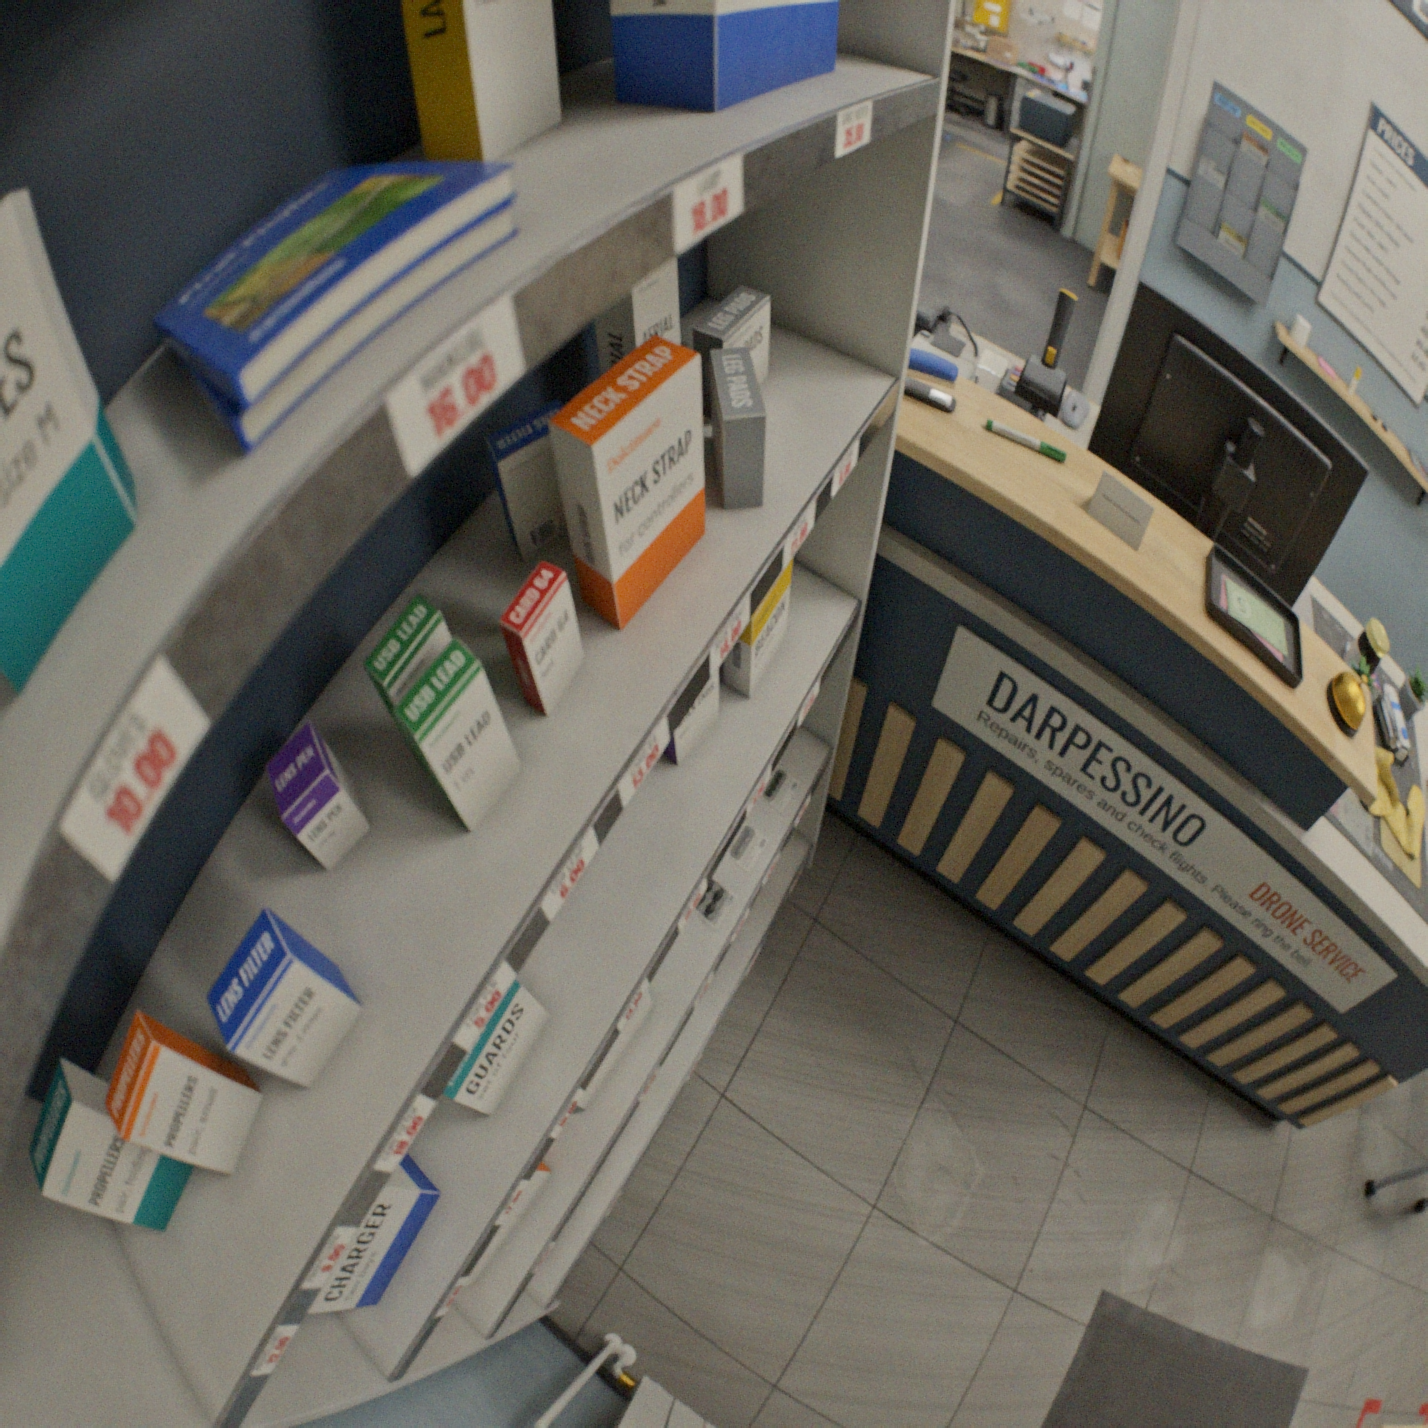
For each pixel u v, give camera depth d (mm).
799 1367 1146
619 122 339
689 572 582
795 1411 1089
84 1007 307
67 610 146
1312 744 650
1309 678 687
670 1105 1335
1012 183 4244
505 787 480
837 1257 1278
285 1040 326
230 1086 315
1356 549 1616
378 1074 373
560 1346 1085
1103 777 1051
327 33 254
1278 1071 1121
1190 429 803
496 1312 806
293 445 179
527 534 572
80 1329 134
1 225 55
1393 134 671
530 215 258
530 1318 996
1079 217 3924
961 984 1593
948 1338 1157
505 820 469
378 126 336
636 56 336
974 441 870
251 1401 241
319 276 188
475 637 549
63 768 117
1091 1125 1383
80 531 142
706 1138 1422
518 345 234
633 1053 1038
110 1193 218
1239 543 840
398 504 531
